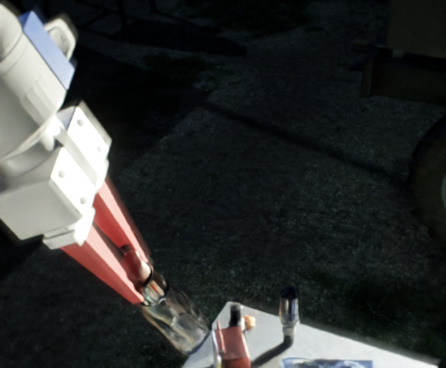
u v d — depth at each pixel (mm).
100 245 471
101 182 494
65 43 453
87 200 433
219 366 872
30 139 404
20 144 389
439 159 2203
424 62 2455
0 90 370
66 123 444
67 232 441
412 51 2363
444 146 2169
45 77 396
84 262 475
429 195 2299
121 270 495
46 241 448
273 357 1002
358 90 3585
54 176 408
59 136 425
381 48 2525
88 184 443
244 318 1040
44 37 409
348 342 1019
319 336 1032
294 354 1004
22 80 379
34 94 386
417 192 2314
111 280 494
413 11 2282
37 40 400
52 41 417
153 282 521
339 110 3409
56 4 5031
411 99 2511
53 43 417
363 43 2527
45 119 394
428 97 2476
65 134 431
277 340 1029
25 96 381
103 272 485
